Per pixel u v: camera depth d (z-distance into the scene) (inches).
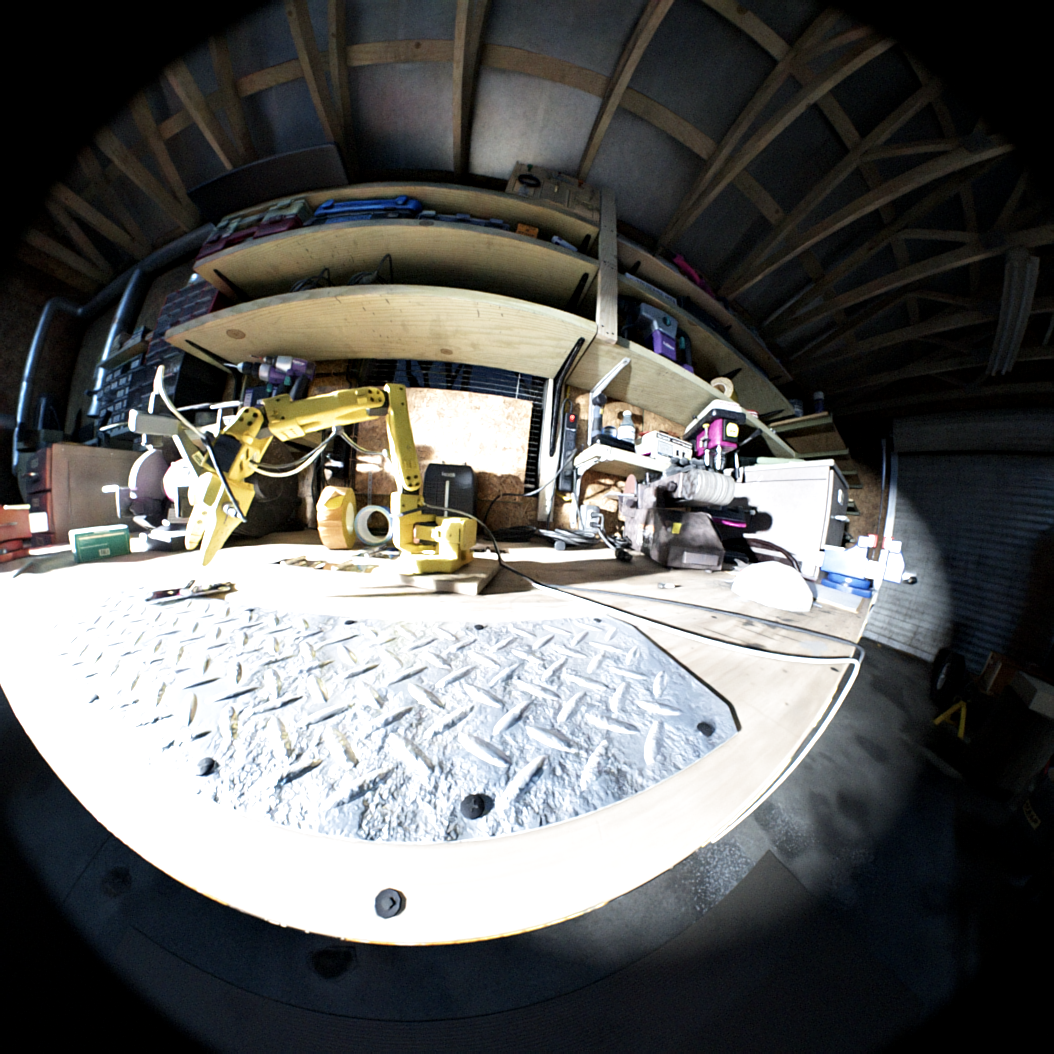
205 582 4.42
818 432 35.35
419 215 9.91
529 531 25.98
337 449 21.33
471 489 23.40
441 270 16.35
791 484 22.71
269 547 11.13
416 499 9.86
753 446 36.83
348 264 11.95
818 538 19.29
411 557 9.89
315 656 3.66
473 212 12.63
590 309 23.54
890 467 39.51
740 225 17.05
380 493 24.95
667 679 4.65
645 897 7.76
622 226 24.18
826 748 17.46
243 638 3.08
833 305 19.16
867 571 10.82
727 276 29.79
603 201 13.58
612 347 20.18
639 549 24.77
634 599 10.43
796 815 10.56
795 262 18.72
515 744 2.92
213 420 13.19
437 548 11.17
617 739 3.09
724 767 2.28
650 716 3.57
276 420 4.73
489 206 12.07
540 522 32.39
